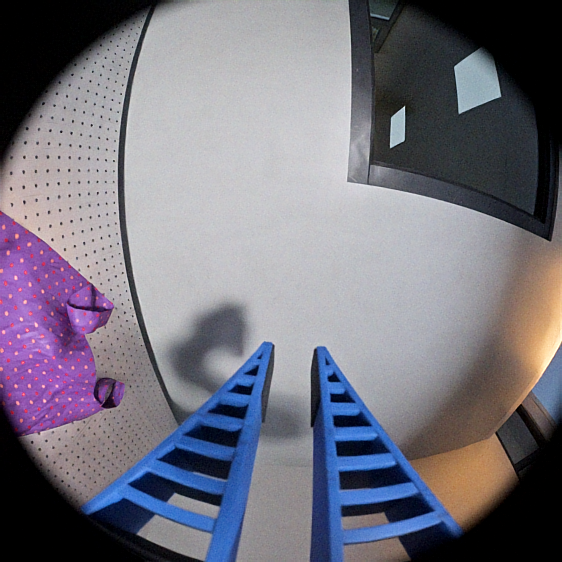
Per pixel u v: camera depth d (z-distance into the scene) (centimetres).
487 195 38.0
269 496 72.4
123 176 41.6
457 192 38.3
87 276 33.0
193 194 42.9
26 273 17.6
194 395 69.3
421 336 51.9
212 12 23.0
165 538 40.9
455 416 67.5
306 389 62.2
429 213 39.9
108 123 28.5
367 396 62.2
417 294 47.4
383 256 44.8
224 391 6.0
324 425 5.0
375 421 5.0
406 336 52.2
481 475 59.4
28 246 17.6
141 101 33.7
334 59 28.8
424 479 71.4
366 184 40.7
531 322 46.9
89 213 31.2
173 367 64.4
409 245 43.2
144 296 54.4
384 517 56.7
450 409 65.2
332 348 55.2
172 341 59.7
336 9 21.9
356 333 52.9
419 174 38.4
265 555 42.7
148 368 55.2
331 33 25.7
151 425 52.7
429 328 50.8
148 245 48.3
